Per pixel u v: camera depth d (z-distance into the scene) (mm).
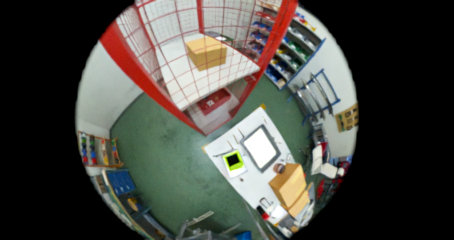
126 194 580
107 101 777
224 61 387
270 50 286
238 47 2160
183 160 1231
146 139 1300
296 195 213
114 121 1250
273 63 1430
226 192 1059
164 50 494
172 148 1286
